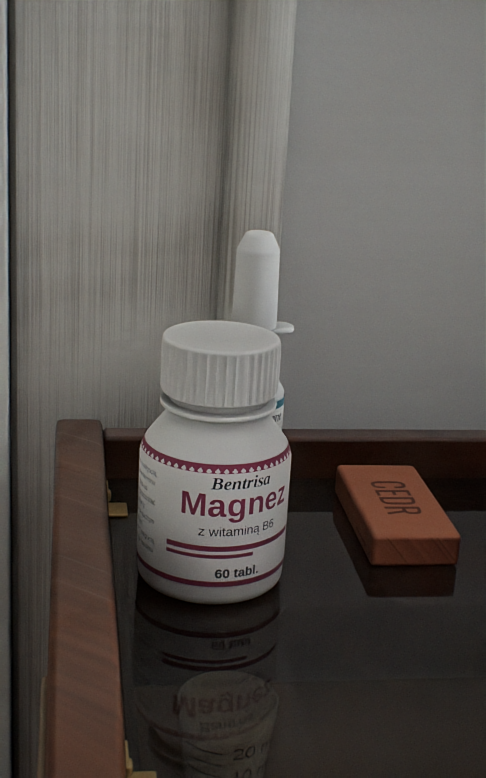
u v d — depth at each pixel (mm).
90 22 499
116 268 535
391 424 599
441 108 550
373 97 544
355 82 541
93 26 500
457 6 536
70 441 483
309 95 540
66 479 445
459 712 539
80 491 436
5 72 490
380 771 494
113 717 303
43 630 589
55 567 379
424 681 562
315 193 555
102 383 552
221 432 390
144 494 404
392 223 565
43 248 527
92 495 433
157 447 396
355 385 589
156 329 547
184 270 540
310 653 550
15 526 570
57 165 516
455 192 564
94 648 333
